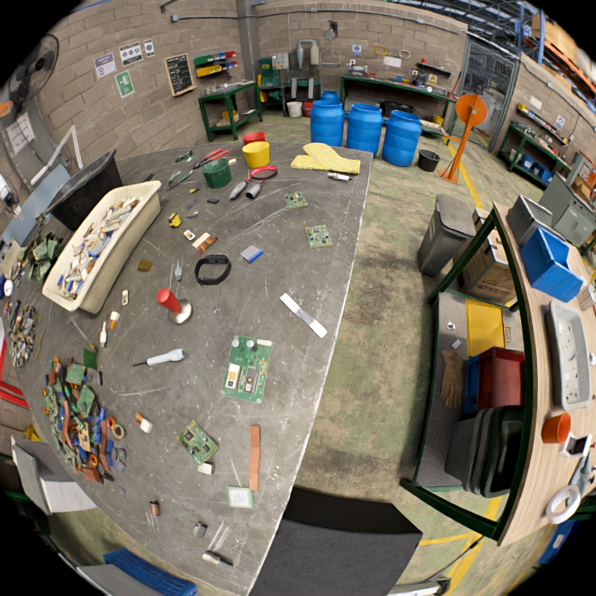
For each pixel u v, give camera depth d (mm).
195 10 1010
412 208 1844
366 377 1131
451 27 1220
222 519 196
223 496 220
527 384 357
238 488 228
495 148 2842
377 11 1466
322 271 418
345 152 680
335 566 350
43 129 486
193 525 182
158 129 1904
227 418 287
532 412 294
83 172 551
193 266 435
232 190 538
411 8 1188
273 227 483
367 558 361
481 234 777
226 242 466
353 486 823
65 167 981
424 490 604
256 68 2776
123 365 321
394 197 1925
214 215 518
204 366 329
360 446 939
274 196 545
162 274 428
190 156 738
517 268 503
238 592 98
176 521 180
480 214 1157
